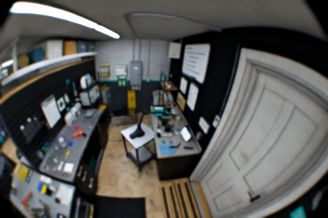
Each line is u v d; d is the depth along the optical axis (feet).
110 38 7.419
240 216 1.623
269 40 1.253
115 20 2.906
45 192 1.618
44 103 3.126
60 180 2.601
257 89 2.283
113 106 11.790
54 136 3.845
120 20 2.988
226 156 3.560
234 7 1.143
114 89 10.782
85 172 3.844
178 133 5.820
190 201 4.399
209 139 4.134
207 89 4.287
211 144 3.866
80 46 4.968
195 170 5.000
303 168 0.591
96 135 6.481
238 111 2.906
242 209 1.998
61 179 2.541
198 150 4.826
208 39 3.740
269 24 0.995
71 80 5.459
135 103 11.830
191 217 3.576
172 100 9.165
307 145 0.674
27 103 2.008
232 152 3.314
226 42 2.761
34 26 0.770
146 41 8.808
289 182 0.837
